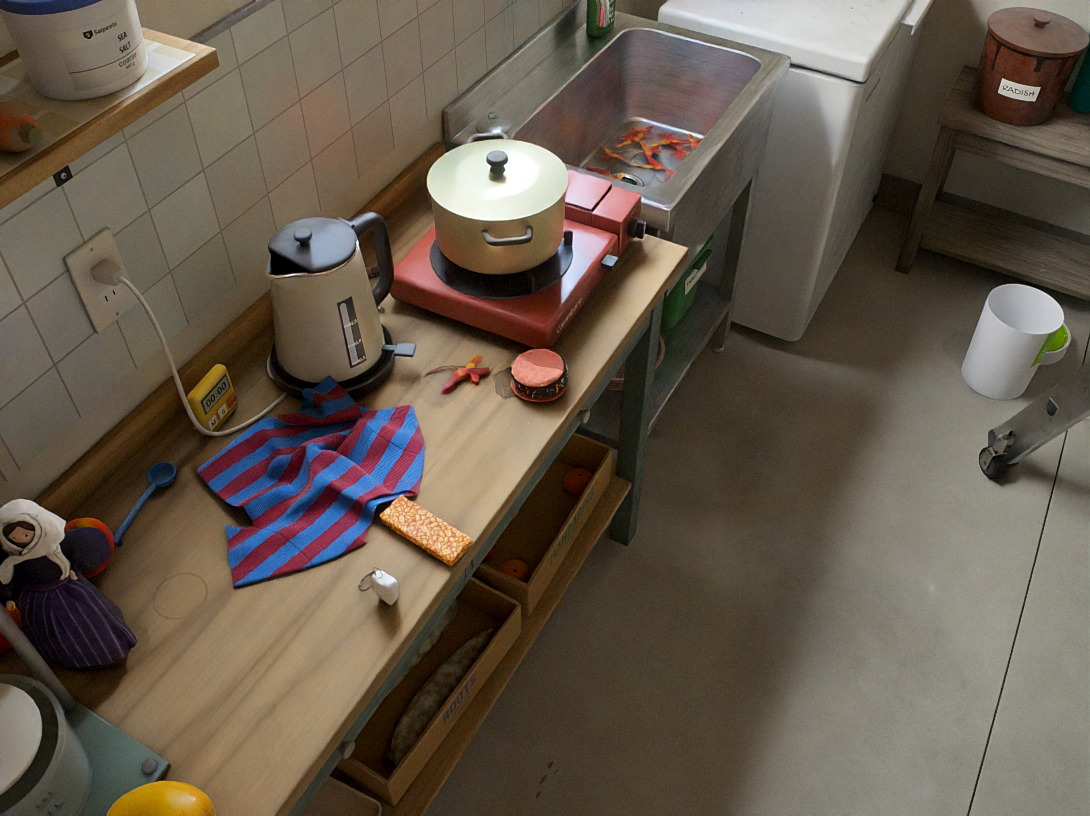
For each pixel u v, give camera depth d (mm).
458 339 1499
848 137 2148
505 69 1878
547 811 1802
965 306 2761
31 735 930
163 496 1293
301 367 1373
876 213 3057
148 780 1023
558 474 2045
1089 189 2712
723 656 2019
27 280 1098
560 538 1825
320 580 1207
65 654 1092
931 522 2250
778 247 2417
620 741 1895
